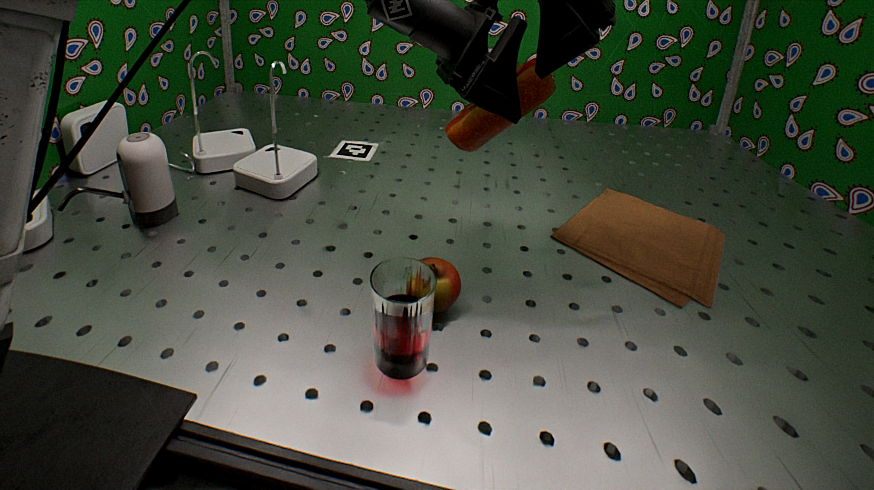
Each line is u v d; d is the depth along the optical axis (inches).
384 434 11.22
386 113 40.24
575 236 21.42
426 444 10.97
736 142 34.57
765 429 11.70
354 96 43.10
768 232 21.34
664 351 14.08
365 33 40.94
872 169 22.54
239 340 14.25
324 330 15.17
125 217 21.05
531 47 38.52
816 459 11.22
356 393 12.54
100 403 10.74
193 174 26.59
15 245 7.51
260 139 32.99
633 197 24.87
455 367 13.72
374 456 10.60
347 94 43.17
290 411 11.73
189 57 37.77
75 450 9.78
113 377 11.43
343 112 40.05
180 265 17.93
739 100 34.69
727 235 21.13
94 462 9.55
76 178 24.52
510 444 11.00
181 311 15.26
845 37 24.64
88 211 21.19
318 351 14.14
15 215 7.37
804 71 27.42
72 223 20.01
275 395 12.22
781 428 12.13
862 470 11.20
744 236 21.00
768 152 30.28
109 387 11.15
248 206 23.51
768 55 31.20
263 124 36.14
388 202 24.96
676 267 18.50
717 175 28.32
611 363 13.67
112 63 28.26
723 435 11.43
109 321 14.38
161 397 10.95
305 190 25.80
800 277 17.94
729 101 35.80
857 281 17.95
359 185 26.80
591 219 22.99
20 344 13.39
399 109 41.49
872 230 21.94
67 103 24.60
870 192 22.56
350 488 9.29
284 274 18.20
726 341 14.47
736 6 33.82
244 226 21.56
